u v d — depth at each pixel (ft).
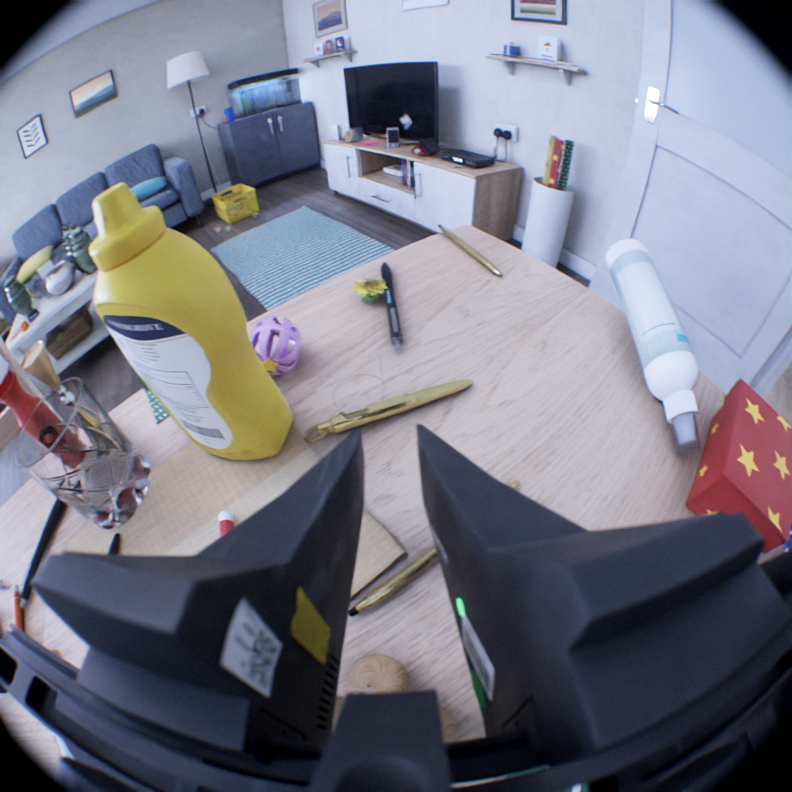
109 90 4.451
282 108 7.503
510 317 1.058
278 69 7.352
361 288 1.082
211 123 7.493
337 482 0.229
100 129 5.167
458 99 4.926
